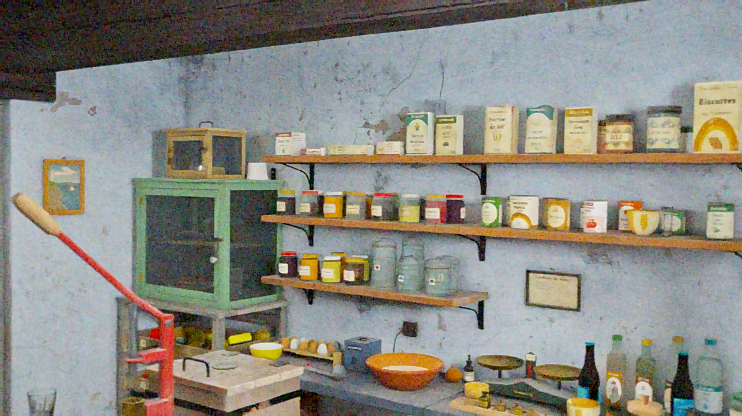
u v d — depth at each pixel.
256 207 3.580
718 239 2.334
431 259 3.219
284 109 3.692
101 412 3.766
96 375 3.736
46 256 3.506
